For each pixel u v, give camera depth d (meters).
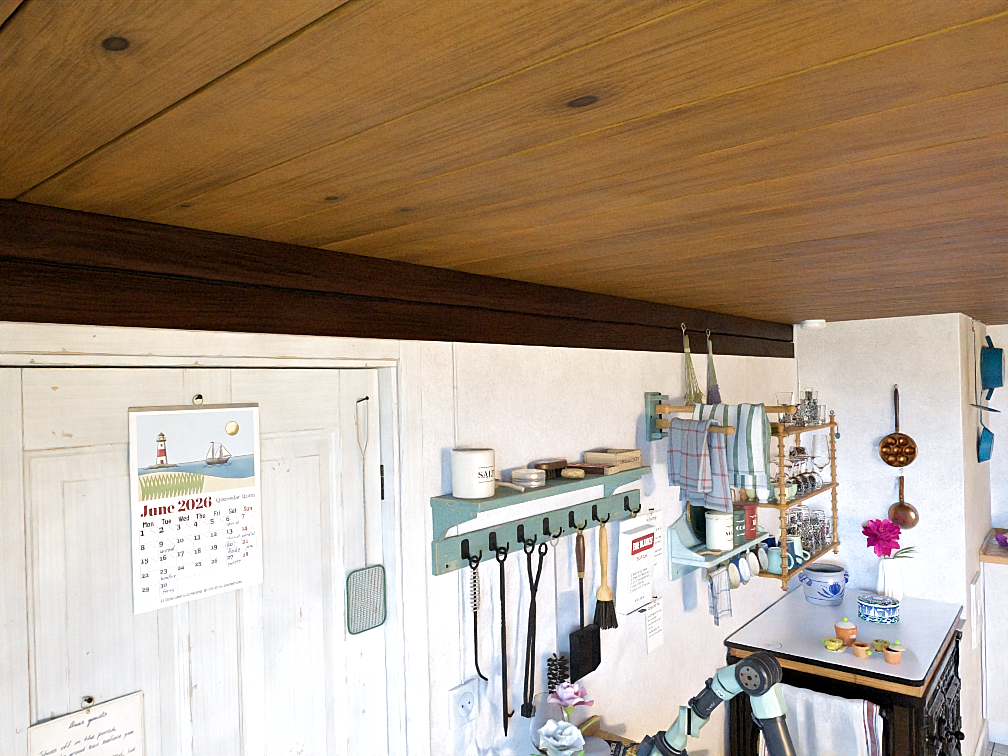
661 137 0.746
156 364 1.031
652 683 2.158
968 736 2.872
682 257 1.470
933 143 0.785
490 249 1.333
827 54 0.564
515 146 0.765
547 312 1.809
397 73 0.580
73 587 0.972
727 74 0.597
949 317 2.916
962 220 1.177
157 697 1.056
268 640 1.201
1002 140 0.778
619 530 2.030
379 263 1.383
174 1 0.464
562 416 1.823
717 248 1.380
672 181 0.913
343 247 1.279
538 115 0.679
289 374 1.244
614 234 1.227
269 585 1.206
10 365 0.927
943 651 2.533
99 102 0.620
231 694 1.144
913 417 3.004
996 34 0.534
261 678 1.192
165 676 1.071
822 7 0.492
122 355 0.996
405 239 1.225
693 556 2.196
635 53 0.556
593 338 1.968
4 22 0.494
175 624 1.090
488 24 0.505
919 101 0.663
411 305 1.442
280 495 1.226
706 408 2.041
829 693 2.365
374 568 1.379
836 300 2.343
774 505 2.606
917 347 2.992
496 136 0.733
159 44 0.521
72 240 0.963
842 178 0.915
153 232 1.047
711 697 1.336
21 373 0.930
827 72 0.596
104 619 1.002
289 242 1.222
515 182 0.898
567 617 1.820
